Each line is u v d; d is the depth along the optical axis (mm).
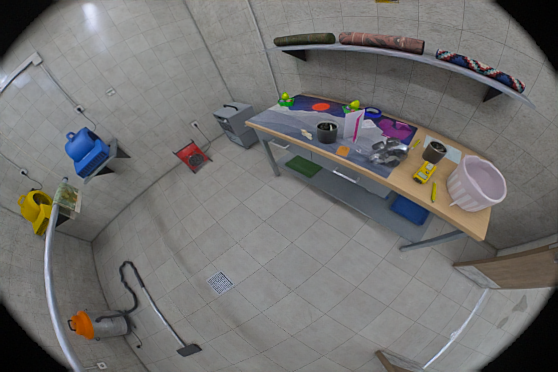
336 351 591
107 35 571
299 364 552
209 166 2046
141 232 1601
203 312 957
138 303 1014
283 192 1584
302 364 549
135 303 968
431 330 467
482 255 676
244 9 680
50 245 357
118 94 1119
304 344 685
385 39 397
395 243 1054
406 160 636
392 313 701
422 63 457
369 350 528
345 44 553
